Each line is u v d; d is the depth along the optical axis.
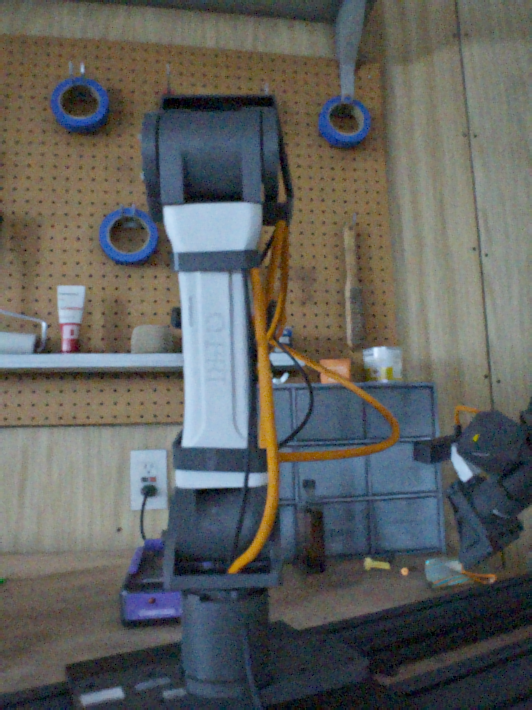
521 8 1.340
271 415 0.334
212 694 0.335
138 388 1.037
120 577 0.816
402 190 1.212
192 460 0.365
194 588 0.369
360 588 0.734
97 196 1.073
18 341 0.941
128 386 1.034
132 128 1.104
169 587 0.358
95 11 1.150
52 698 0.366
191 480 0.369
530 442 0.676
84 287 1.045
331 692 0.357
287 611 0.651
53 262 1.042
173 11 1.180
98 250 1.059
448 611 0.523
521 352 1.207
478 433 0.639
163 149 0.342
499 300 1.215
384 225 1.166
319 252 1.134
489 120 1.276
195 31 1.182
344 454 0.403
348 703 0.342
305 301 1.114
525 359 1.206
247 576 0.359
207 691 0.336
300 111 1.171
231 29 1.197
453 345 1.182
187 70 1.141
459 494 0.704
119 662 0.411
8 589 0.759
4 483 0.997
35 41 1.095
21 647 0.552
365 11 1.202
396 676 0.472
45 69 1.090
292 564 0.872
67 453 1.022
